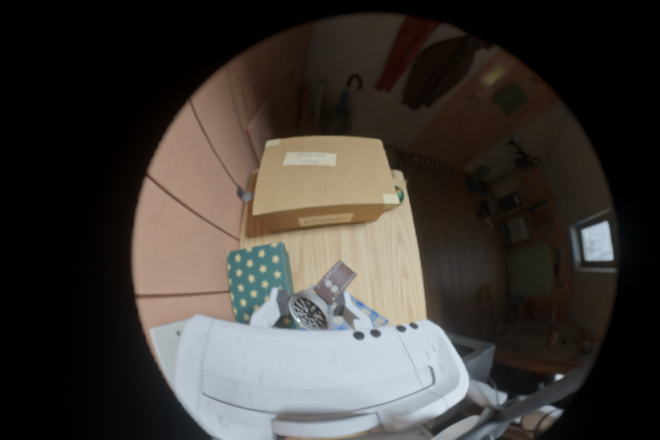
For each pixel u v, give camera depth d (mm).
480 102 628
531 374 1272
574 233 868
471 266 1588
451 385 63
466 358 488
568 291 1006
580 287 713
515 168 1432
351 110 888
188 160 64
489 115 775
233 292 190
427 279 1337
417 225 1391
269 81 166
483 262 1696
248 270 208
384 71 467
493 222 1983
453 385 63
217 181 156
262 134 276
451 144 1363
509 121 739
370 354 81
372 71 516
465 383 63
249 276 207
